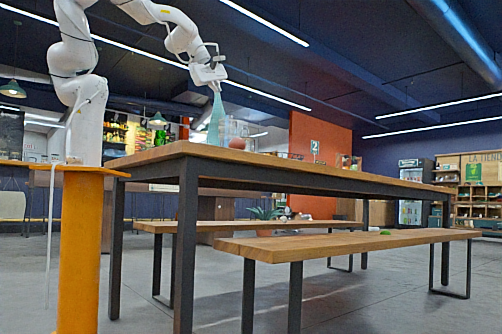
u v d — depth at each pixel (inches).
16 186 180.41
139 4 40.43
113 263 56.60
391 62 220.92
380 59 217.29
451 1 133.66
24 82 259.24
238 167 41.38
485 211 288.60
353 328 57.37
